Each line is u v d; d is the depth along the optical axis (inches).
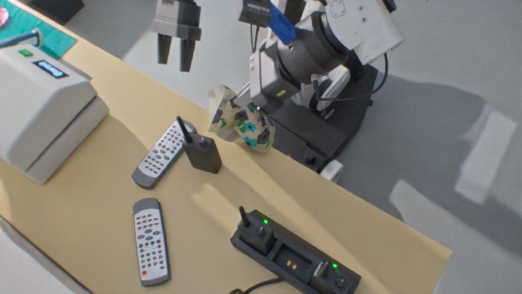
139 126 35.99
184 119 36.13
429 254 30.40
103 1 90.35
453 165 70.73
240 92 28.03
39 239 31.99
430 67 79.54
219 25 86.05
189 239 31.56
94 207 32.96
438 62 79.98
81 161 34.75
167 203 32.87
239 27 85.62
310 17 23.02
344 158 72.05
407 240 30.90
